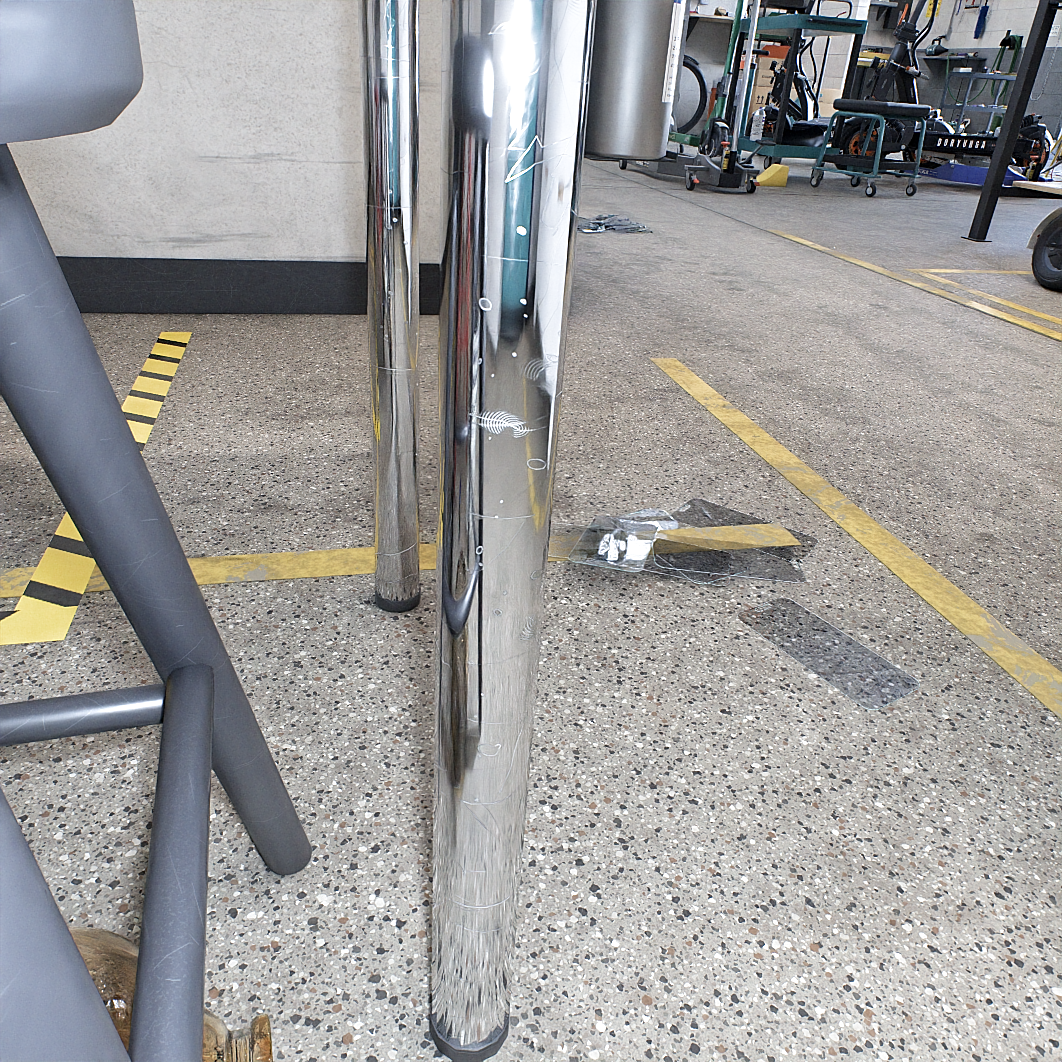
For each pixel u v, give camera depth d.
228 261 1.534
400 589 0.743
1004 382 1.514
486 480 0.261
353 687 0.660
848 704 0.681
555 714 0.647
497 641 0.291
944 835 0.566
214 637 0.382
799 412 1.299
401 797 0.564
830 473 1.097
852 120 4.978
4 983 0.144
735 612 0.790
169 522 0.341
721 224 3.046
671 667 0.709
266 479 0.973
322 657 0.690
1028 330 1.887
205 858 0.293
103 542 0.322
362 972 0.454
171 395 1.189
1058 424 1.329
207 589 0.767
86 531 0.319
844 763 0.620
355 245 1.575
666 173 4.228
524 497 0.267
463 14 0.206
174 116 1.409
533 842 0.538
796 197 4.009
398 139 0.569
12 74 0.127
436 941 0.385
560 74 0.211
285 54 1.403
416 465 0.698
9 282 0.255
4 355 0.267
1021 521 1.006
